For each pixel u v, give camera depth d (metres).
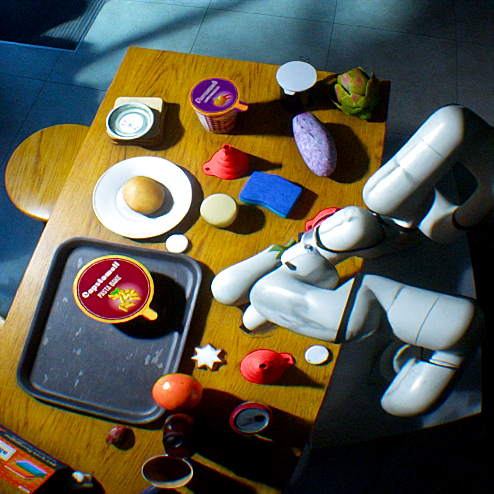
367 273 1.047
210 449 0.684
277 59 2.403
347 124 1.084
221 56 2.455
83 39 2.636
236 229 0.972
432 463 1.126
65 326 0.873
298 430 0.689
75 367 0.816
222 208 0.954
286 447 0.668
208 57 1.247
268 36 2.496
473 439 1.151
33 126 2.336
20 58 2.613
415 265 1.036
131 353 0.829
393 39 2.389
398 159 0.719
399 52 2.337
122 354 0.828
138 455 0.686
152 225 0.988
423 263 1.035
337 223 0.754
